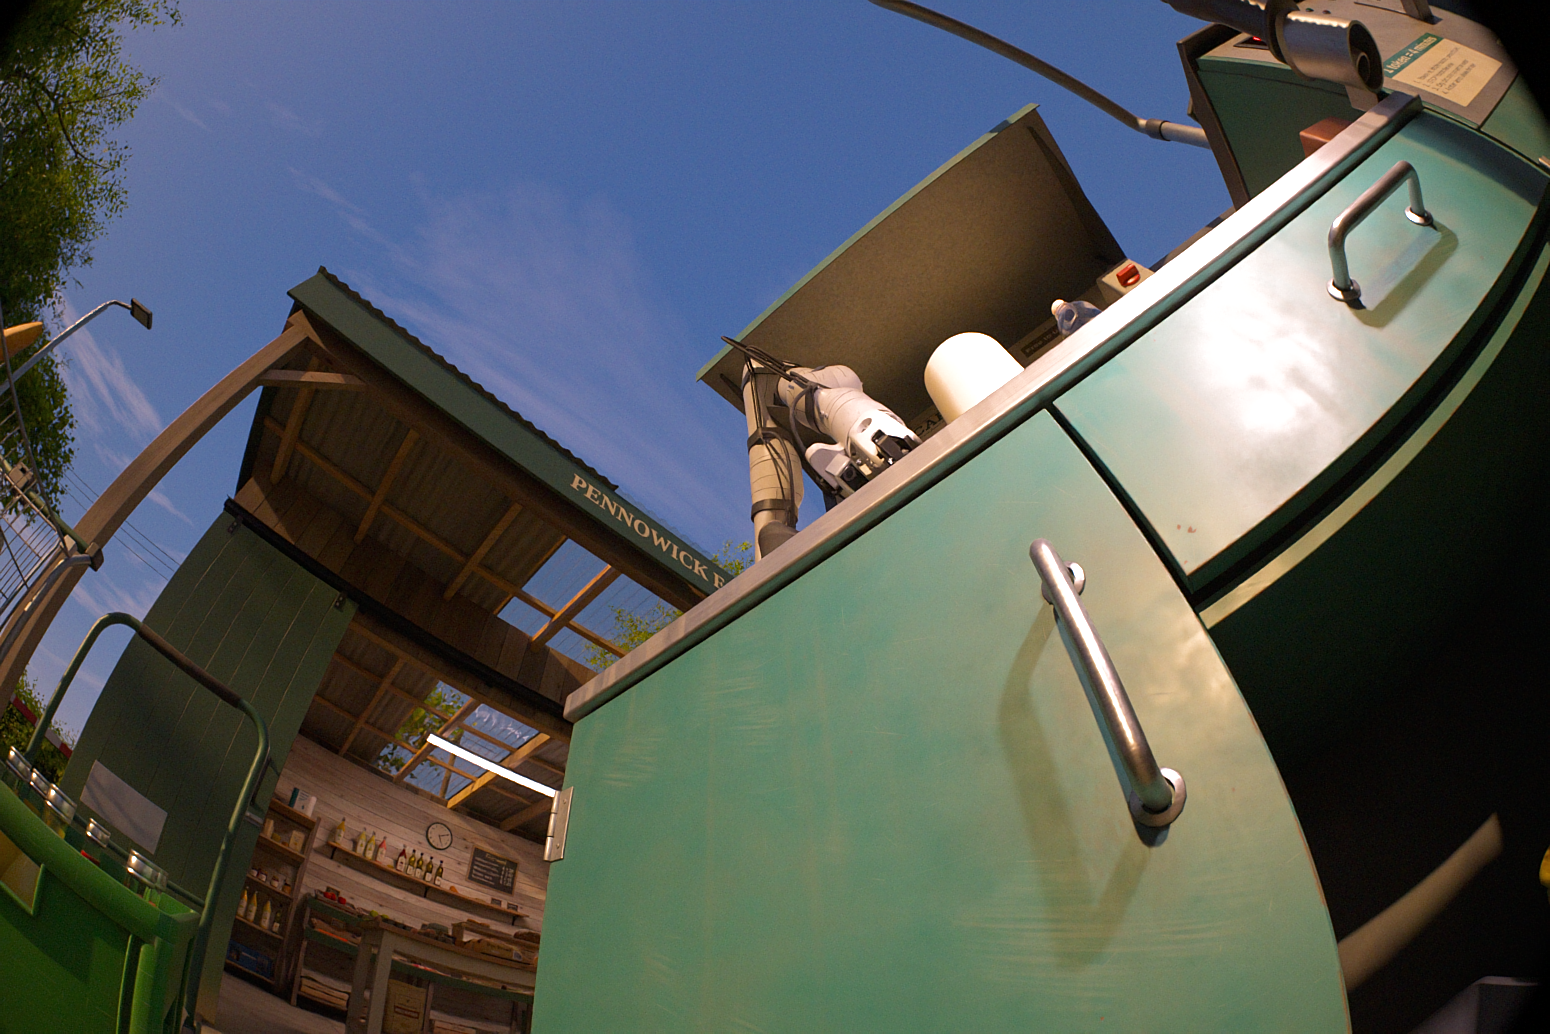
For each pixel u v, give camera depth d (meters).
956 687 0.275
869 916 0.231
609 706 0.534
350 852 3.615
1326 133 0.215
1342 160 0.170
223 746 1.511
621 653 3.451
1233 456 0.210
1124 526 0.246
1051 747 0.218
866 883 0.244
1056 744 0.217
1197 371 0.247
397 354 2.033
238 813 0.736
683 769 0.399
